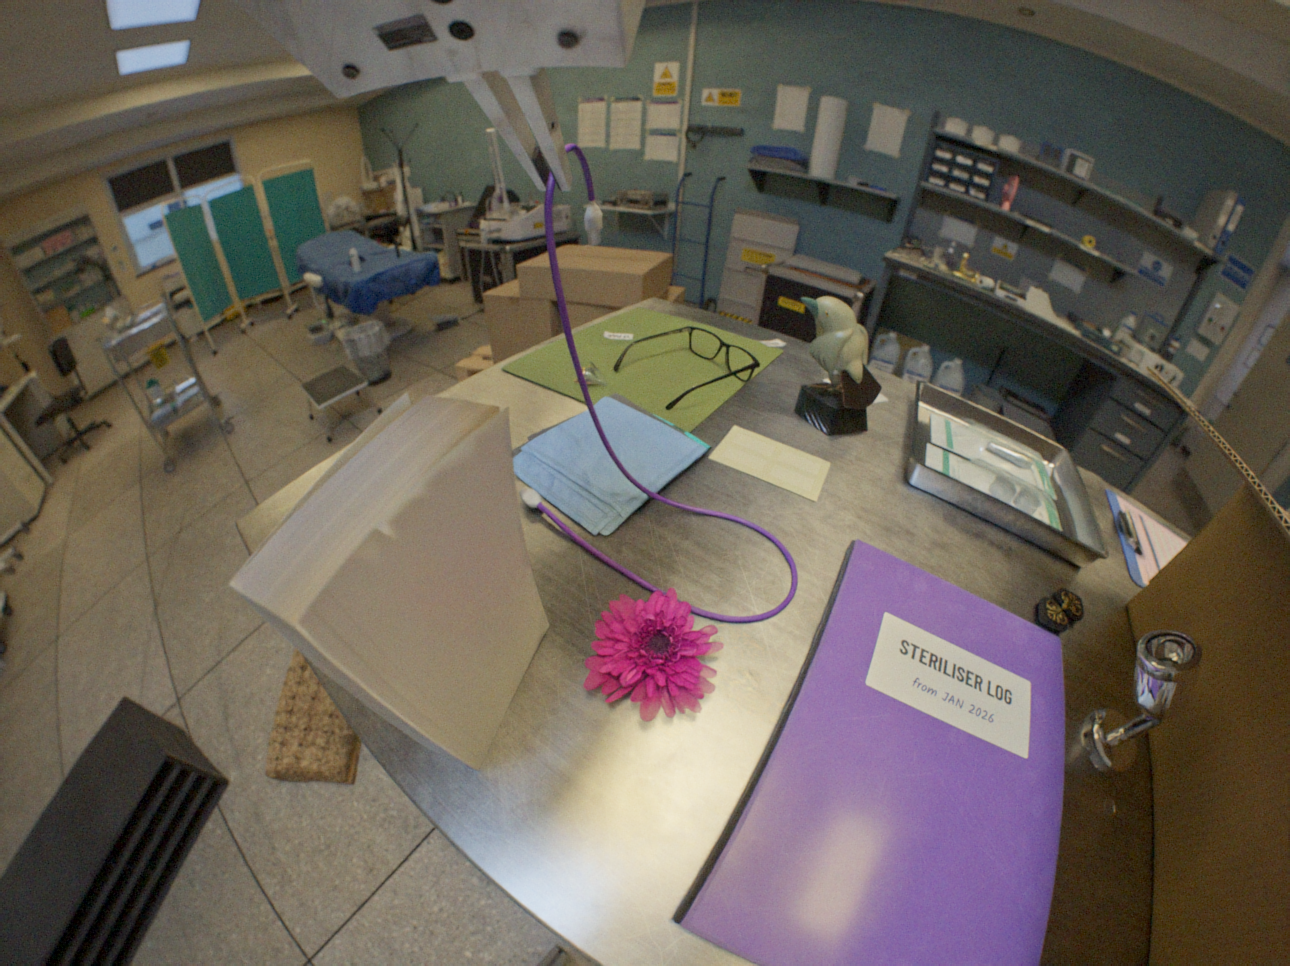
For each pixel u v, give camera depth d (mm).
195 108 1857
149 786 523
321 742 824
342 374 1942
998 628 277
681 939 155
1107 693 243
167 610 1056
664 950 150
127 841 409
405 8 59
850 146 1964
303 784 804
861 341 424
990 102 1349
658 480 383
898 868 165
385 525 116
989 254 1871
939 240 2005
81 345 2042
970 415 531
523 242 2745
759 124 2150
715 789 215
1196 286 1122
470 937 639
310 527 109
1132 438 1461
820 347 431
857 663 257
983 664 255
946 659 259
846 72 1663
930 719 227
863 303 2113
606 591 309
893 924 144
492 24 70
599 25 73
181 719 809
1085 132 1131
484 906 697
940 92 1468
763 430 474
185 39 977
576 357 261
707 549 344
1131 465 1523
